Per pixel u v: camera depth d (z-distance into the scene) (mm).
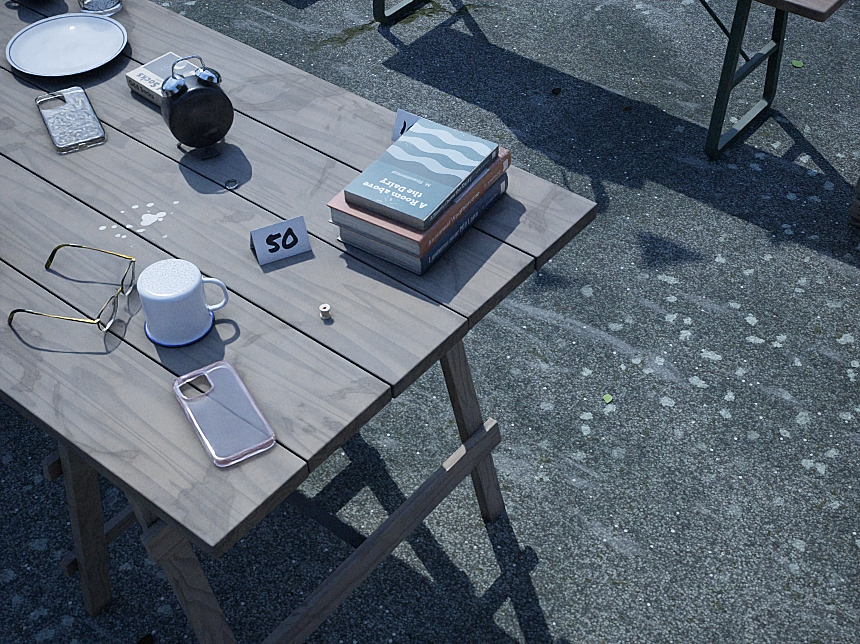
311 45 3414
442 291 1553
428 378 2455
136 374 1457
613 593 2073
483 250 1610
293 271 1588
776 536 2151
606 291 2633
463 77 3274
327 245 1625
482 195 1638
